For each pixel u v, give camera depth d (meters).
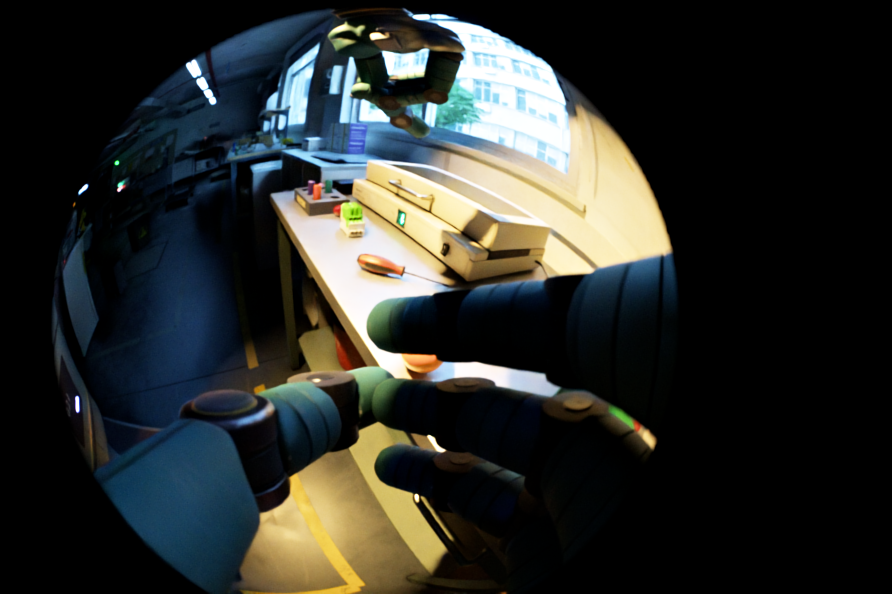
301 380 0.120
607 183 0.296
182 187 4.492
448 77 0.157
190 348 1.236
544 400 0.068
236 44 0.768
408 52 0.130
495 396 0.085
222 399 0.071
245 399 0.075
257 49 1.561
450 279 0.444
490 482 0.083
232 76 3.013
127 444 0.491
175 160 4.668
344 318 0.362
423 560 0.500
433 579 0.393
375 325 0.119
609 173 0.264
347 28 0.095
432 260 0.488
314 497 0.806
